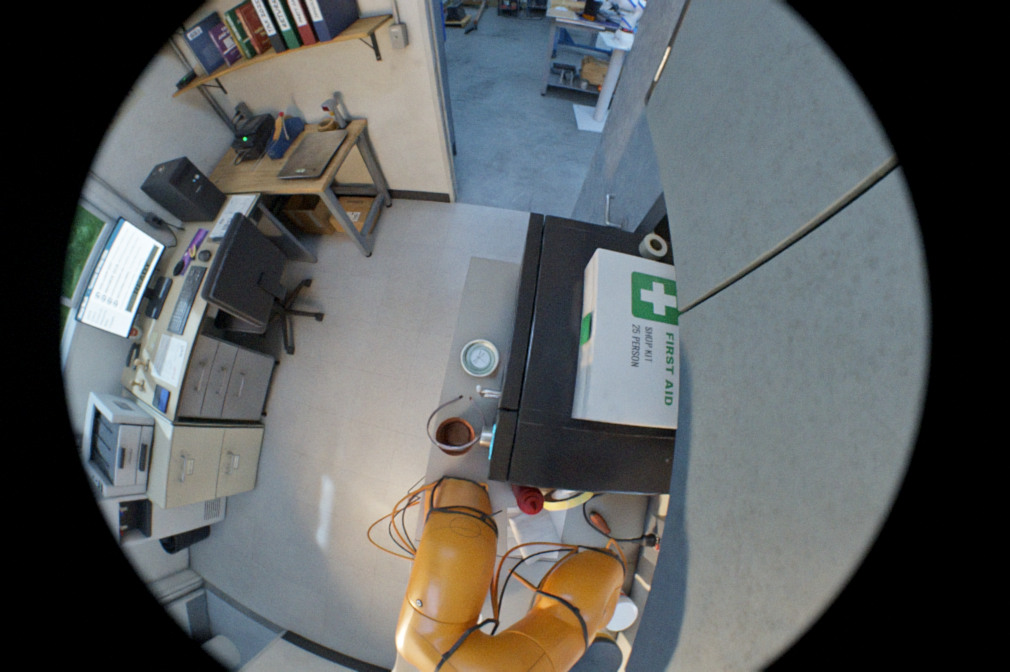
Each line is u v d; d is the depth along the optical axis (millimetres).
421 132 1410
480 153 2170
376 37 866
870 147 51
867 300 63
